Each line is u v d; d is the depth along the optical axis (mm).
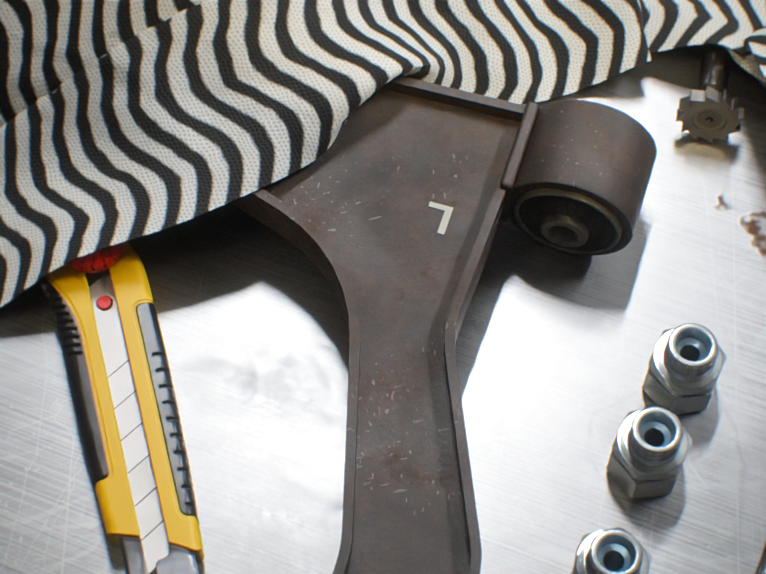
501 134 714
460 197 700
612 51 757
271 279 723
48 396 699
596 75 760
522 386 700
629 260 727
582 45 763
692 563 666
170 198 694
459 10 745
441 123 716
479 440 689
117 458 666
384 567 629
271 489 680
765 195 741
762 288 720
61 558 668
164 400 678
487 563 666
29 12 712
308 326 713
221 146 697
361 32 713
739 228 734
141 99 704
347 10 714
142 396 678
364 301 679
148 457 672
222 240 732
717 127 745
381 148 711
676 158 750
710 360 664
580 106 697
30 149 724
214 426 693
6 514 676
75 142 717
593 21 761
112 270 704
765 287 721
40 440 690
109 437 671
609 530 632
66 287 701
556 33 765
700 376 672
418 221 695
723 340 709
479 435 690
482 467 684
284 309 717
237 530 673
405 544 633
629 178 690
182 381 702
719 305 717
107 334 696
